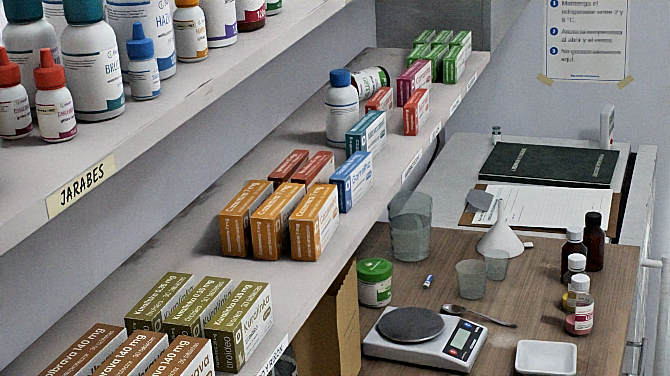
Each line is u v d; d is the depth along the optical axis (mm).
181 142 1345
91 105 759
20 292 1041
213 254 1231
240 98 1509
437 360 1647
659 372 2188
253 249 1211
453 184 2411
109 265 1199
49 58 713
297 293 1130
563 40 2586
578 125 2658
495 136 2612
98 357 928
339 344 1526
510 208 2252
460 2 2031
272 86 1620
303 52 1736
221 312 1004
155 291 1051
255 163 1500
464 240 2089
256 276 1173
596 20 2539
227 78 875
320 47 1812
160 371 894
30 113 747
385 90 1635
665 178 2635
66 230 1110
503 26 2158
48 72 710
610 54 2560
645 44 2523
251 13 986
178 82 850
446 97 1733
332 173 1390
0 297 1011
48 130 724
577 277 1708
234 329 973
